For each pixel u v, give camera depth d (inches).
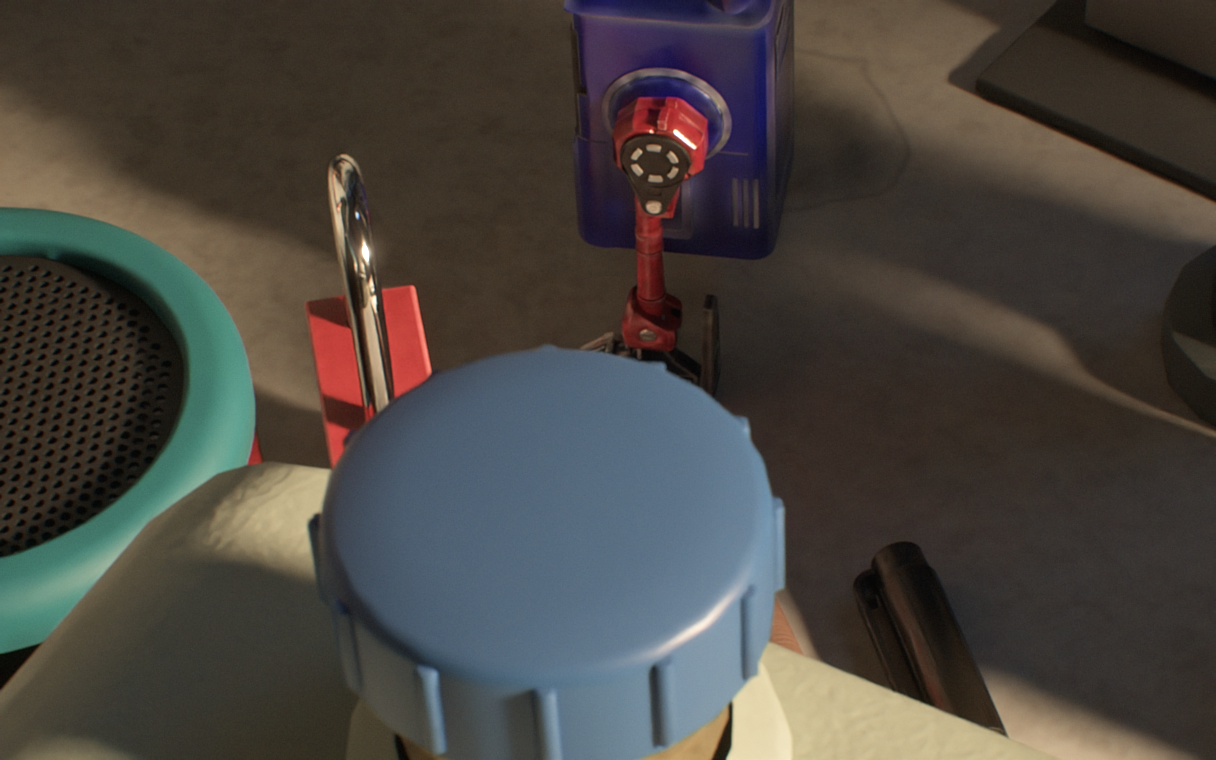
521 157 24.90
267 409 23.16
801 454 22.64
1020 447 22.60
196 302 17.79
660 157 21.31
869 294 23.71
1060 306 23.54
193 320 17.69
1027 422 22.76
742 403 23.00
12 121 25.45
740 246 22.46
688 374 22.95
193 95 25.57
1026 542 21.99
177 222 24.56
